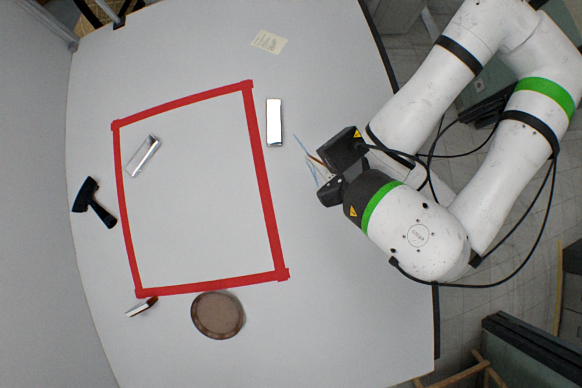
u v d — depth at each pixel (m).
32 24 0.496
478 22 0.265
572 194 1.485
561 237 1.468
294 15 0.743
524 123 0.271
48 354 0.456
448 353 1.435
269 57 0.735
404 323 0.704
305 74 0.733
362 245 0.714
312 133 0.726
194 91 0.731
